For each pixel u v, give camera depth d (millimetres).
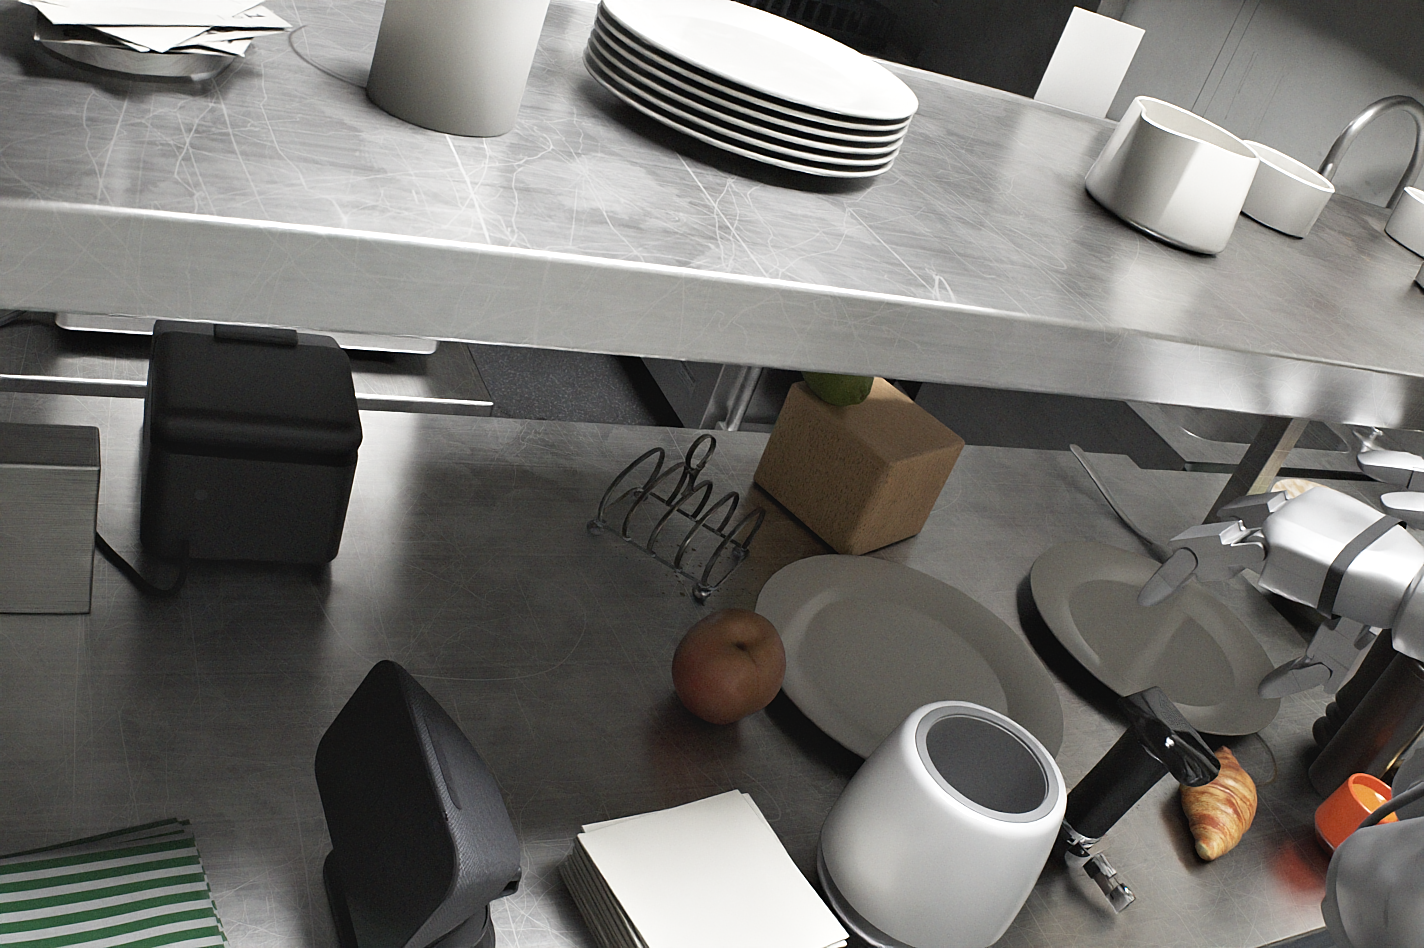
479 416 1181
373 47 590
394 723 633
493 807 645
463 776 632
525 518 1050
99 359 1037
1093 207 771
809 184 621
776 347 526
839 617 1067
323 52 564
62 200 383
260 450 888
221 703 787
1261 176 895
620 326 491
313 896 695
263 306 429
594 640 954
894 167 694
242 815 723
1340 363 687
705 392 2758
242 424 826
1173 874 937
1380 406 729
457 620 923
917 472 1136
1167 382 636
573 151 555
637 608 1001
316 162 463
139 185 406
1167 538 1396
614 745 871
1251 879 959
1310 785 1090
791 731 940
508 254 454
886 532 1169
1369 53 2077
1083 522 1361
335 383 892
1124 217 760
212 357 869
